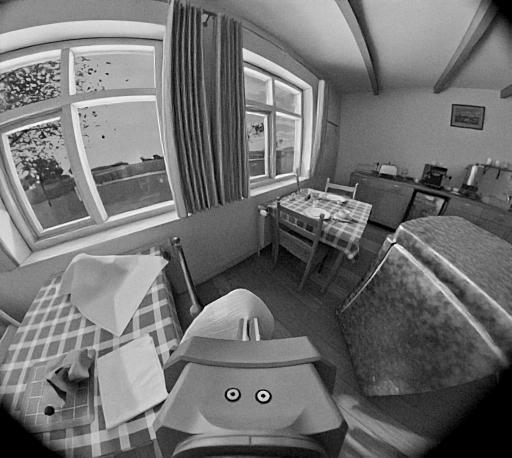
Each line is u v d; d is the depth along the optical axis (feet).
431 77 1.913
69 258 1.511
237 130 2.769
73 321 0.696
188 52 1.562
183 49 1.482
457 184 2.559
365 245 4.636
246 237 4.525
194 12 1.215
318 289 3.313
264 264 4.536
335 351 1.665
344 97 6.397
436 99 2.424
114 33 1.090
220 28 1.552
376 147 5.899
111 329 0.810
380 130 5.407
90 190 1.940
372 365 0.882
